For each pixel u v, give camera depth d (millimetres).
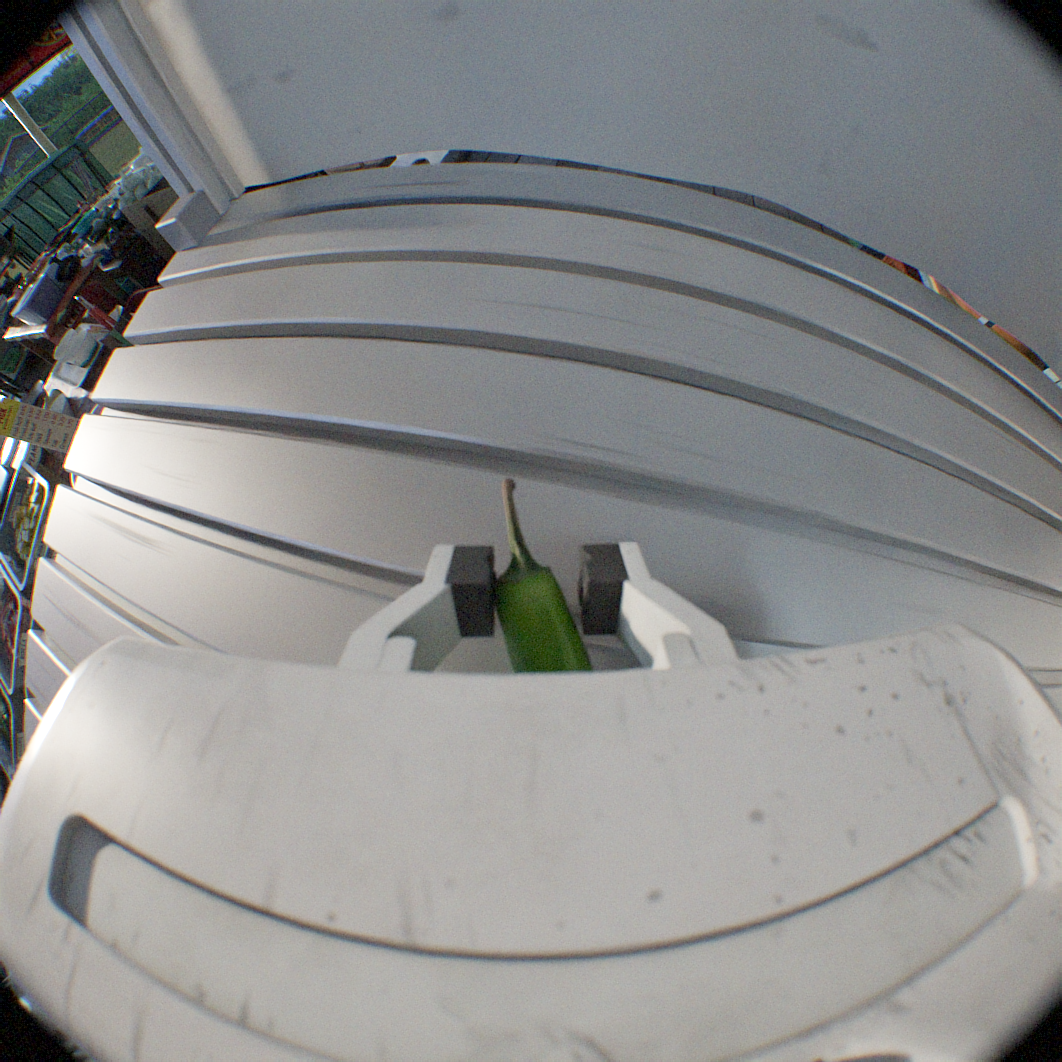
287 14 66
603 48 96
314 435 139
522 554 99
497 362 130
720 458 121
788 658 57
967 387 130
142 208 690
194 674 51
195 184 138
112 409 150
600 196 152
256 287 146
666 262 141
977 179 76
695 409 125
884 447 135
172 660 53
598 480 133
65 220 1439
